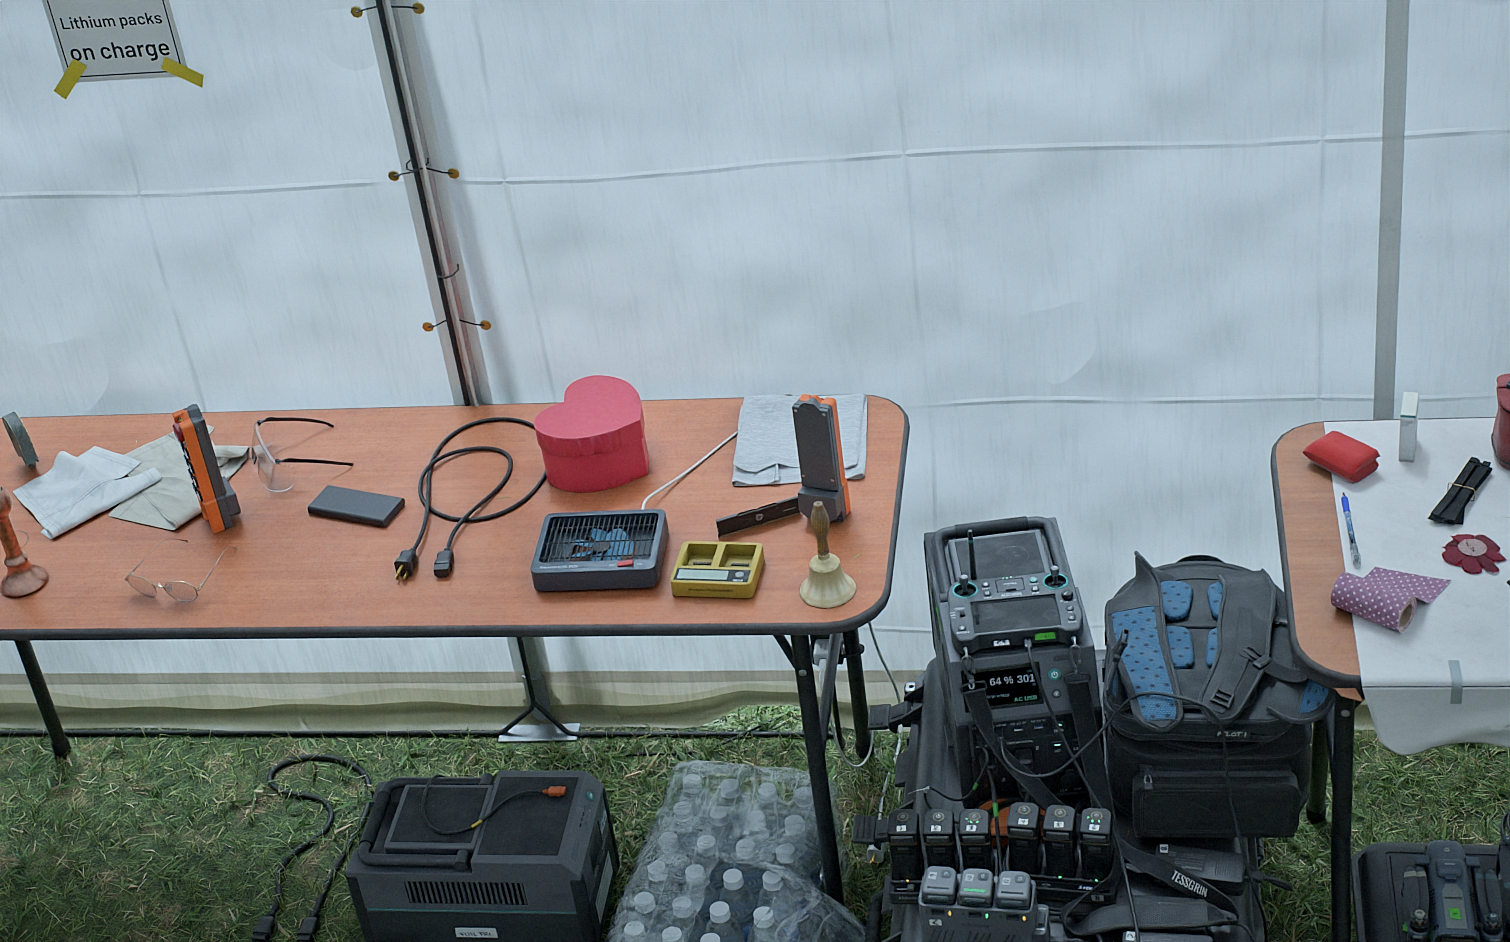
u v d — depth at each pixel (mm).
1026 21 3398
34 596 3589
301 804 4177
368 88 3625
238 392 3993
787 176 3601
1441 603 3142
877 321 3722
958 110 3495
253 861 4089
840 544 3432
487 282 3791
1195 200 3518
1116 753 3412
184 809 4230
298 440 3871
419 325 3860
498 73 3575
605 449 3589
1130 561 3911
